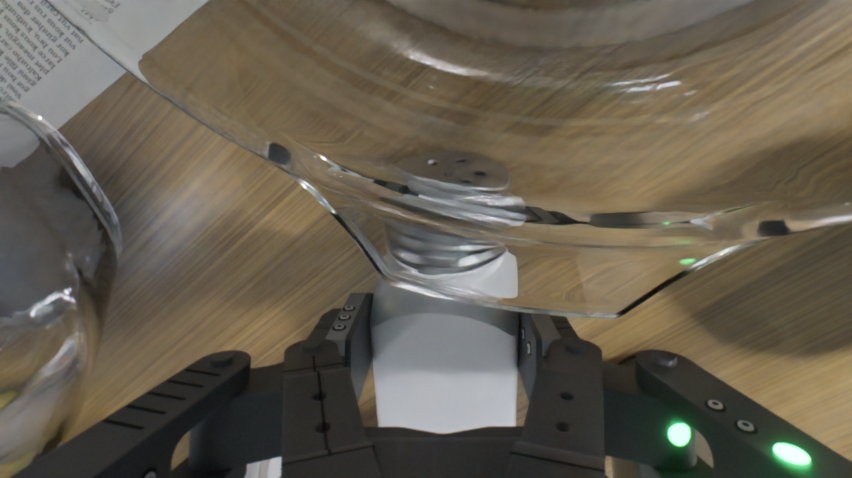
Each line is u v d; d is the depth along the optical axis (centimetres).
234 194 18.8
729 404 9.0
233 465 9.9
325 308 20.4
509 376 14.3
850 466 7.3
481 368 14.4
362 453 6.5
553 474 6.1
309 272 19.8
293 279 20.0
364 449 6.6
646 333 19.0
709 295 18.1
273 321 21.0
